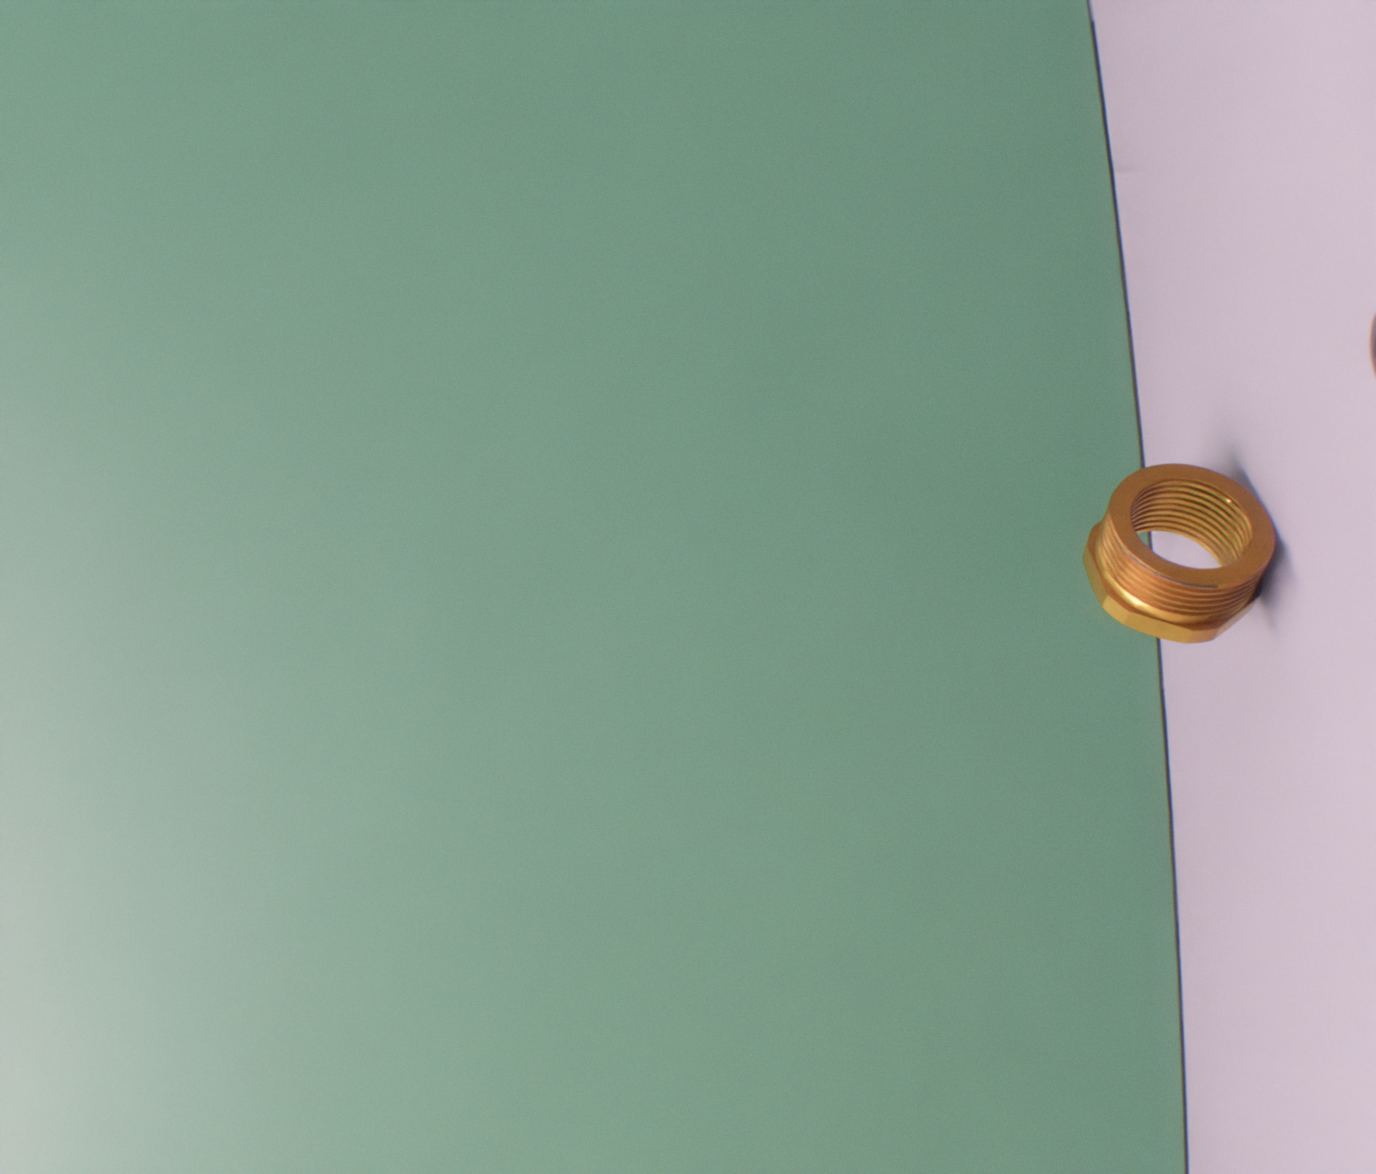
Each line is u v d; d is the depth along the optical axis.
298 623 0.352
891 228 0.340
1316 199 0.231
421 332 0.342
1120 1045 0.371
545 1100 0.371
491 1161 0.373
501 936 0.364
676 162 0.337
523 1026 0.368
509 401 0.345
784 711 0.356
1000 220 0.340
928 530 0.351
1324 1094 0.274
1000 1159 0.375
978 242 0.341
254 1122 0.371
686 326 0.343
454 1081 0.370
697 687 0.355
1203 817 0.336
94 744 0.355
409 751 0.357
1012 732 0.358
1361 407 0.227
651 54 0.333
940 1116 0.373
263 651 0.353
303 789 0.358
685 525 0.350
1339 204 0.223
